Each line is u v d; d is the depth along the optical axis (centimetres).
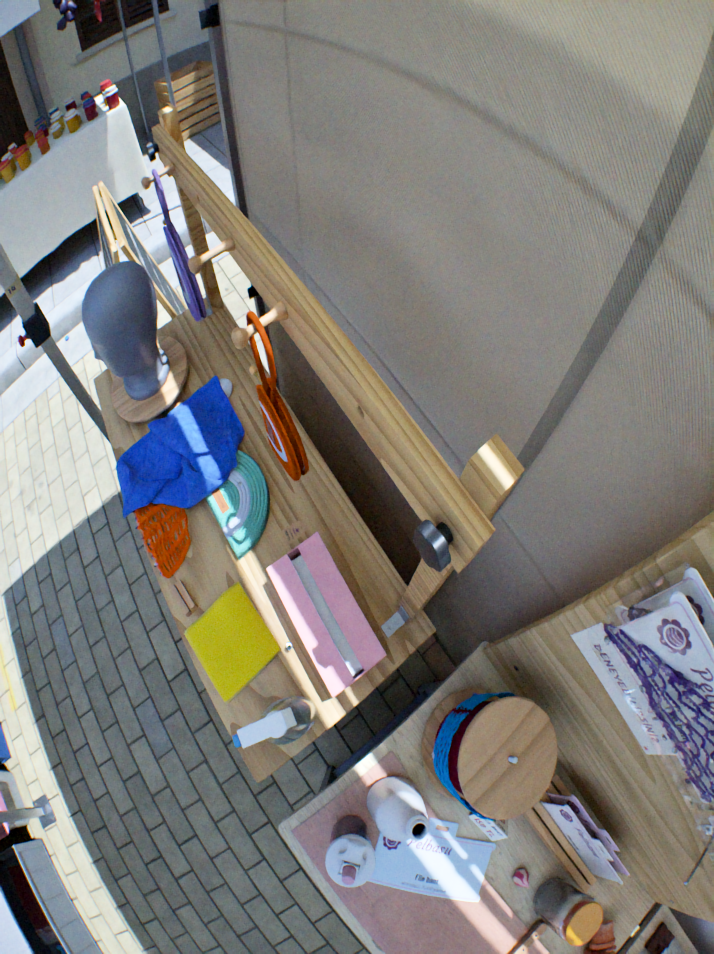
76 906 89.0
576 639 42.7
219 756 127.9
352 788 62.8
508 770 45.8
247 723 67.2
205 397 92.8
